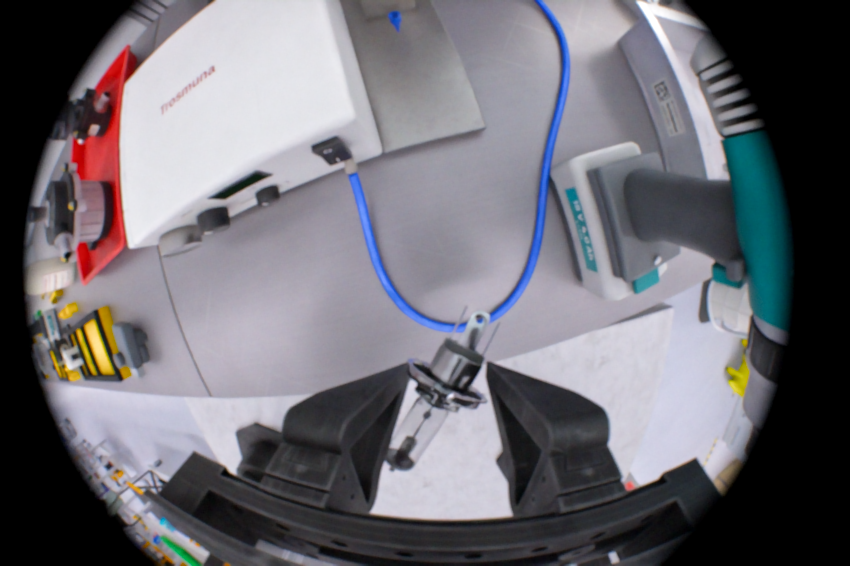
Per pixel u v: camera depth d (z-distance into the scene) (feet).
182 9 0.672
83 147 0.861
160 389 1.083
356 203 0.796
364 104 0.594
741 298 2.355
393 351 0.866
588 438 0.177
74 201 0.587
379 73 0.674
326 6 0.406
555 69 0.652
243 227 0.844
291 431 0.213
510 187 0.746
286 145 0.467
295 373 0.923
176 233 0.619
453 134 0.694
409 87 0.676
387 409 0.367
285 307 0.878
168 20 0.686
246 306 0.895
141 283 0.958
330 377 0.909
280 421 1.412
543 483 0.176
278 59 0.427
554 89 0.669
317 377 0.915
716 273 0.277
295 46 0.419
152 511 4.202
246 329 0.913
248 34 0.416
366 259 0.822
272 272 0.860
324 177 0.790
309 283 0.853
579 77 0.646
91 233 0.793
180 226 0.631
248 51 0.426
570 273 0.770
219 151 0.474
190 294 0.921
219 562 0.496
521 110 0.697
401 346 0.861
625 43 0.550
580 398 0.226
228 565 0.306
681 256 0.706
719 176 0.592
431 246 0.798
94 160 0.875
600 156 0.528
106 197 0.836
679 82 0.404
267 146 0.464
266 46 0.422
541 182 0.716
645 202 0.409
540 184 0.720
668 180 0.345
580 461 0.166
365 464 0.287
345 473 0.206
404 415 1.308
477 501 1.409
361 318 0.857
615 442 1.247
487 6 0.625
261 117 0.454
